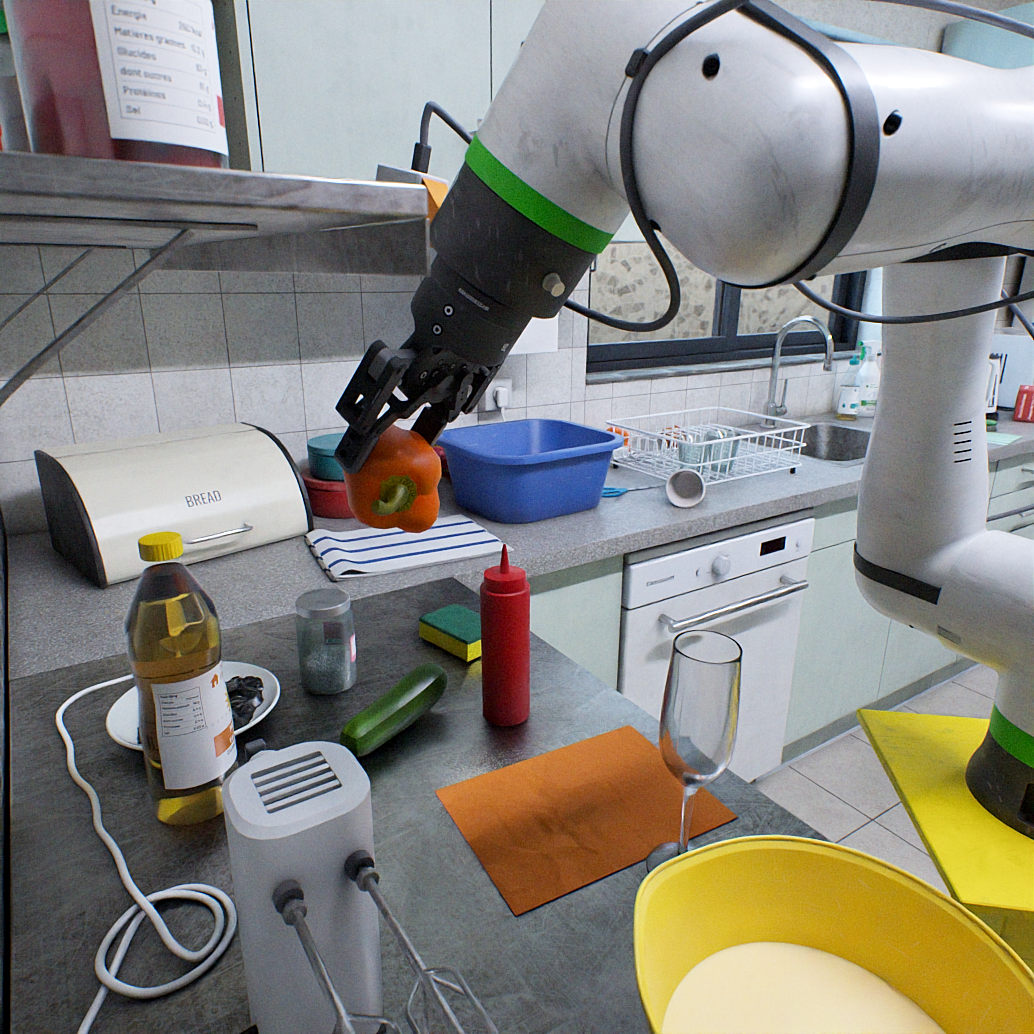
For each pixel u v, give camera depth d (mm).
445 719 851
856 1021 454
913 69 334
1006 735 727
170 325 1485
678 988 472
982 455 754
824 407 2723
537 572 1354
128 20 276
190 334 1508
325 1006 460
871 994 471
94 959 557
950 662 2500
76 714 858
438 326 480
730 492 1736
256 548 1368
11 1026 510
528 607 811
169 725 653
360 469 536
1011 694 719
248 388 1597
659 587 1580
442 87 1321
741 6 343
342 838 434
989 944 428
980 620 725
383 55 1253
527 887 620
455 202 447
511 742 810
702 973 483
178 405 1531
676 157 335
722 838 676
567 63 386
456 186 450
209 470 1338
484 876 632
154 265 335
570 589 1465
